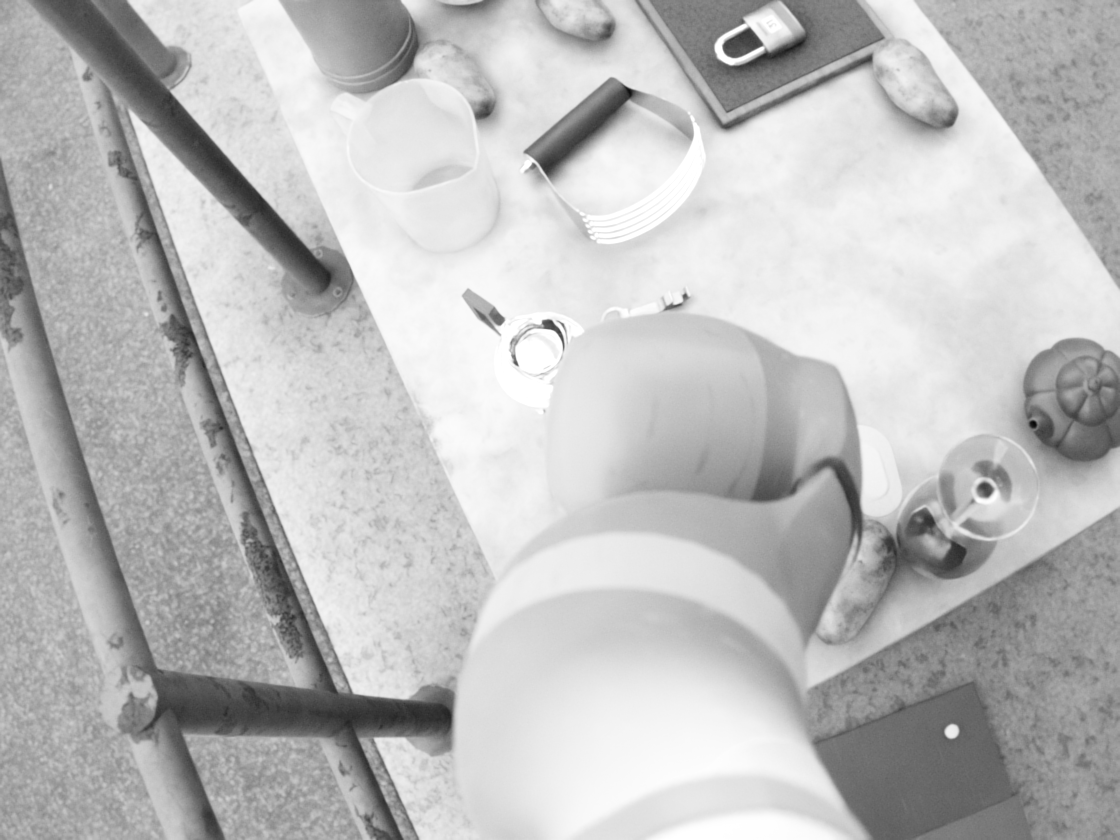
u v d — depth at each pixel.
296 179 1.768
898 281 0.983
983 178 0.994
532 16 1.119
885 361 0.967
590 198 1.054
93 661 1.620
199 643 1.598
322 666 1.119
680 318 0.573
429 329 1.047
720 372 0.550
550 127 1.081
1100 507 0.900
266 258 1.739
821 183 1.019
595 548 0.426
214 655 1.590
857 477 0.544
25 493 1.713
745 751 0.320
